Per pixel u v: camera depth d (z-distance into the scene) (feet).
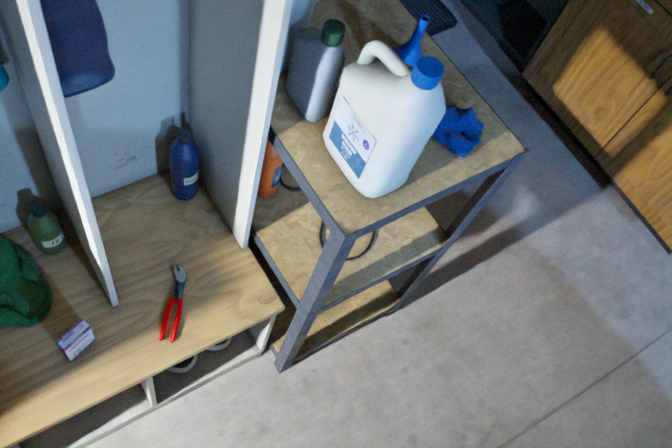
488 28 8.884
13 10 2.686
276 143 4.051
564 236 7.511
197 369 6.047
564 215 7.648
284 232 5.220
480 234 7.392
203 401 6.168
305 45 3.686
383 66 3.422
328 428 6.188
